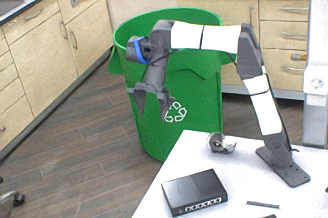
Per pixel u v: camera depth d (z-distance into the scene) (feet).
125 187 8.358
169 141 8.385
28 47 9.783
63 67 11.040
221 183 4.189
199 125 8.248
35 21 9.898
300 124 9.223
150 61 3.993
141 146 9.159
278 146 4.170
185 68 7.417
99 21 12.323
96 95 11.444
